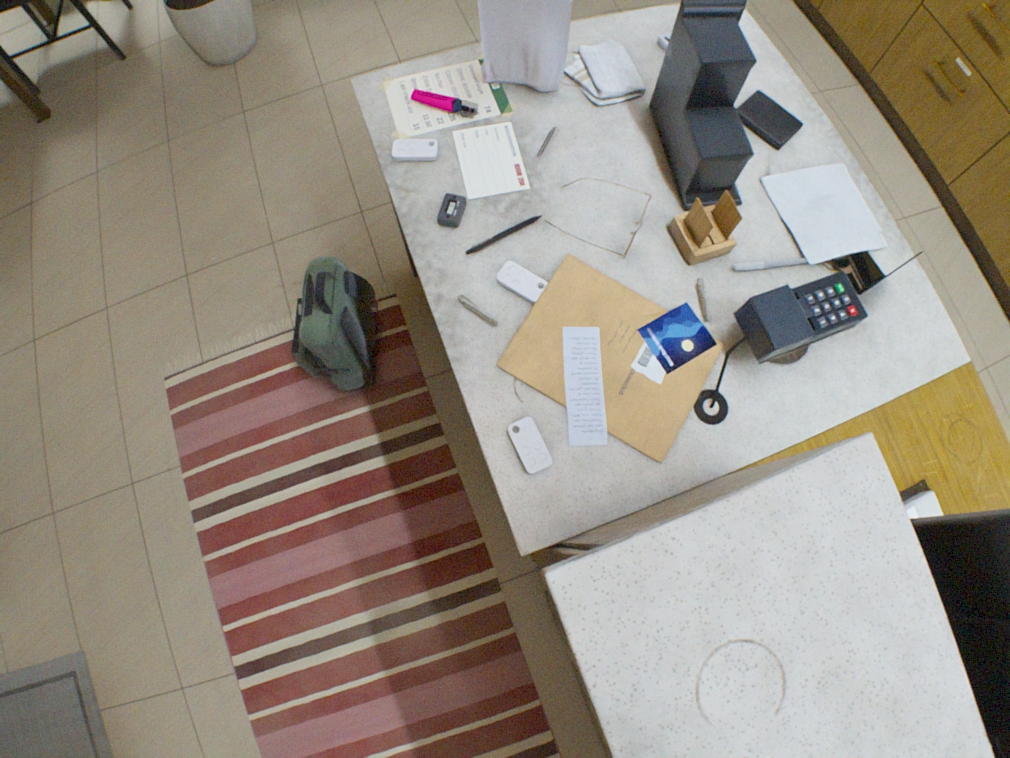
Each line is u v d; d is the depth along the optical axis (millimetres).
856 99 1899
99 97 1886
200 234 1708
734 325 817
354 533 1464
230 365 1585
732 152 763
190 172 1775
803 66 1935
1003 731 395
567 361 794
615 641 387
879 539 405
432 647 1389
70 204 1750
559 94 930
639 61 956
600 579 398
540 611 1421
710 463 762
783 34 1983
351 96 1858
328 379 1575
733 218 783
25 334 1617
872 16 1671
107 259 1688
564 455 764
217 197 1746
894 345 812
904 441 771
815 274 843
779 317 703
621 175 885
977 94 1425
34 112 1800
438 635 1397
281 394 1563
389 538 1462
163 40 1964
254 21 1863
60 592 1406
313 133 1814
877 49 1720
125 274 1672
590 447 767
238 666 1366
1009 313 1649
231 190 1752
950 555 440
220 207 1735
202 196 1748
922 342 815
